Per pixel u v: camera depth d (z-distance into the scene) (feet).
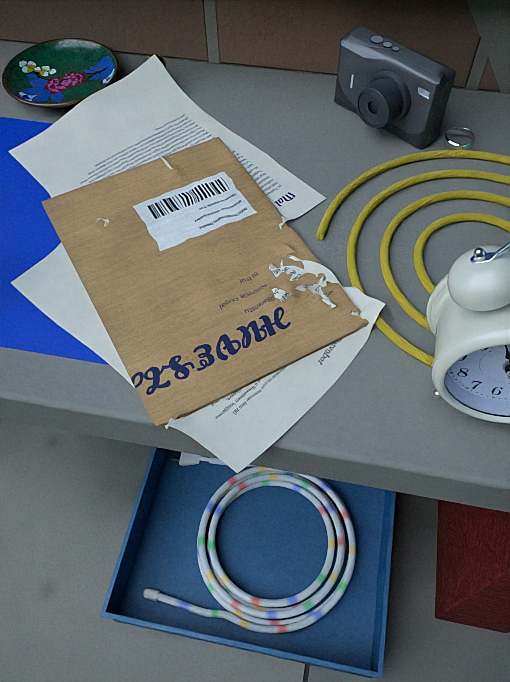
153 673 2.620
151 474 2.945
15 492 3.080
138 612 2.751
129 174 1.487
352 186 1.449
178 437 1.159
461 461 1.077
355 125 1.605
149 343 1.207
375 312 1.220
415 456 1.083
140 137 1.580
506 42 1.565
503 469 1.067
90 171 1.510
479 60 1.617
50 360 1.206
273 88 1.701
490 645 2.664
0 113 1.654
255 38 1.690
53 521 2.995
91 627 2.725
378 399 1.148
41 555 2.904
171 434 1.154
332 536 2.892
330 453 1.091
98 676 2.616
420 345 1.215
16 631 2.720
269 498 3.039
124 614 2.747
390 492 2.858
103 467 3.149
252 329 1.227
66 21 1.762
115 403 1.150
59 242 1.380
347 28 1.616
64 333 1.239
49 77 1.714
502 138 1.568
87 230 1.381
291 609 2.686
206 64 1.771
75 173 1.506
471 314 0.960
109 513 3.014
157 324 1.233
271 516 2.989
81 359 1.203
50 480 3.114
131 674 2.619
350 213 1.424
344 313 1.244
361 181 1.463
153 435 1.176
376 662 2.482
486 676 2.598
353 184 1.452
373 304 1.230
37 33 1.814
